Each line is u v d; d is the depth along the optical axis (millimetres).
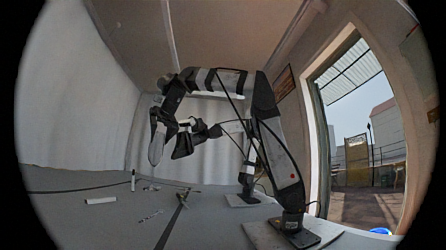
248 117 3779
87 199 172
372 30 365
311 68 1285
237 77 376
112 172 645
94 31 360
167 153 1067
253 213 416
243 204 510
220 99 1270
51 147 180
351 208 1131
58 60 180
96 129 555
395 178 808
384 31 257
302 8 361
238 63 2091
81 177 297
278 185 261
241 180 616
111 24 1041
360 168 2080
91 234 76
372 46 413
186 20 1294
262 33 1459
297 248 143
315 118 1308
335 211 1303
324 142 1194
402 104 237
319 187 1035
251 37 1549
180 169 1034
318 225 214
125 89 882
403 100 226
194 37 1577
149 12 1078
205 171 1051
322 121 1283
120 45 1478
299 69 1448
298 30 1289
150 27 1307
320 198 978
